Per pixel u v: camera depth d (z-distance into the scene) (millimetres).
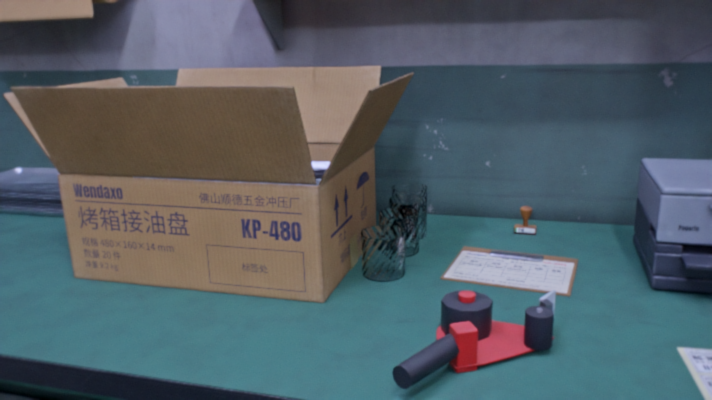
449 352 780
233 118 923
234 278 1059
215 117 931
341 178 1079
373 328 933
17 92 998
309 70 1364
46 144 1064
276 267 1029
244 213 1019
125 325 968
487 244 1273
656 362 817
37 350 899
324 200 998
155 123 968
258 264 1037
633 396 745
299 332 928
